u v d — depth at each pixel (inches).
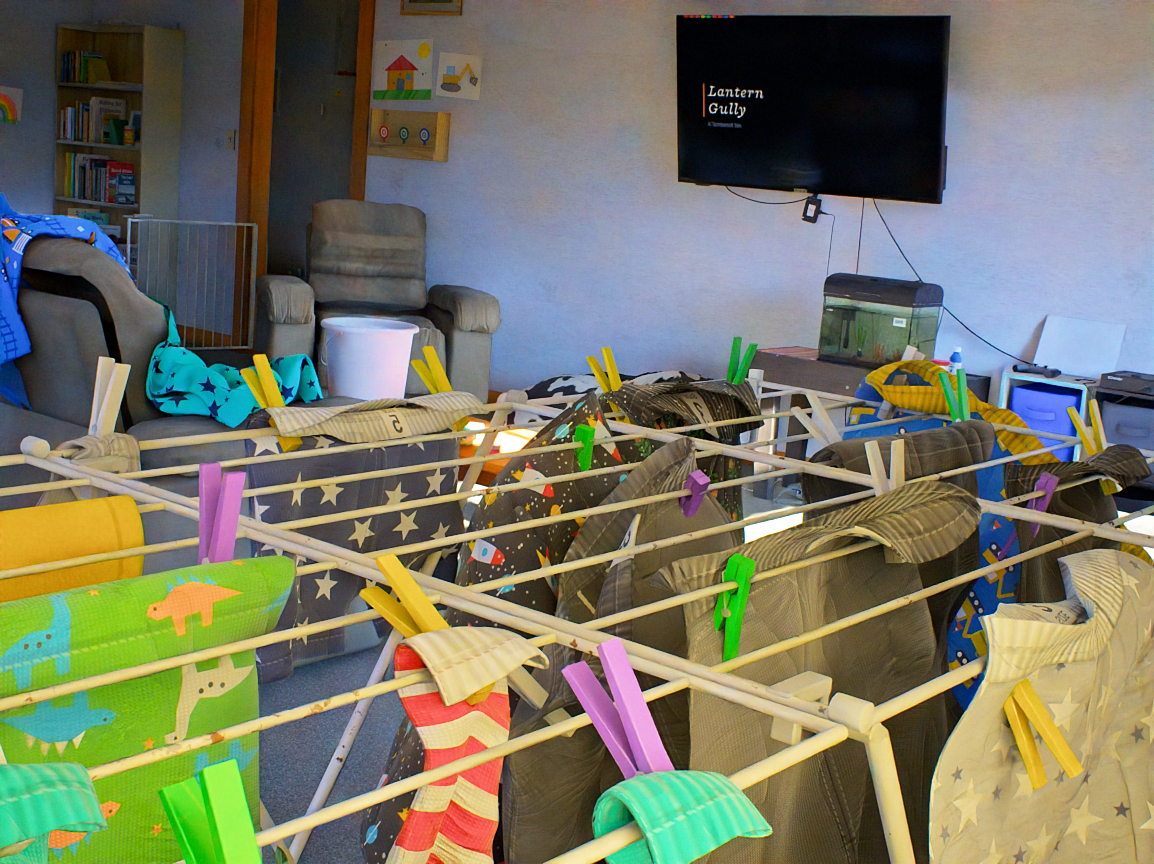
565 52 274.92
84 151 368.27
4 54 350.95
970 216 228.18
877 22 226.48
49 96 361.53
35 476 130.21
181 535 123.74
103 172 352.35
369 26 305.49
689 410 50.99
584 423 43.73
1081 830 30.89
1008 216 224.39
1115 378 203.93
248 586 26.47
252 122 332.06
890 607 28.96
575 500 43.08
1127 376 204.05
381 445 40.88
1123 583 30.08
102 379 37.11
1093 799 30.97
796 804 33.80
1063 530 44.20
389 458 44.53
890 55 226.50
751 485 240.51
